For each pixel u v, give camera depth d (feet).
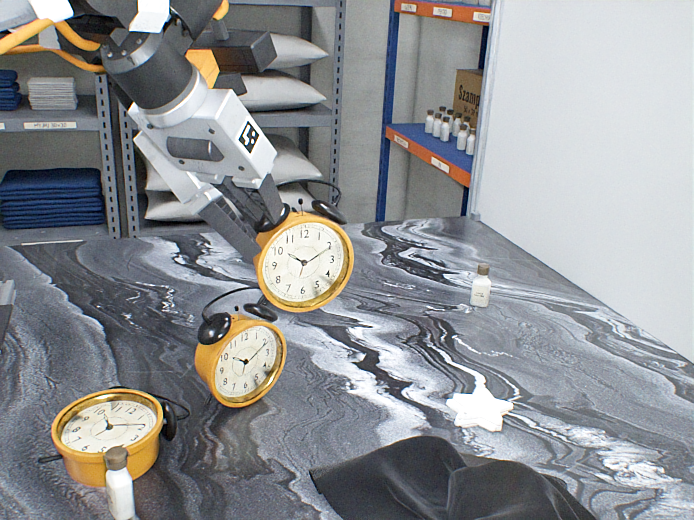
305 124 8.258
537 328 3.732
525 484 2.281
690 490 2.562
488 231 5.183
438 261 4.571
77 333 3.441
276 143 8.965
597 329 3.755
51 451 2.595
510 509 2.233
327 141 10.202
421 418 2.906
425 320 3.757
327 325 3.648
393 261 4.533
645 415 3.006
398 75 10.147
